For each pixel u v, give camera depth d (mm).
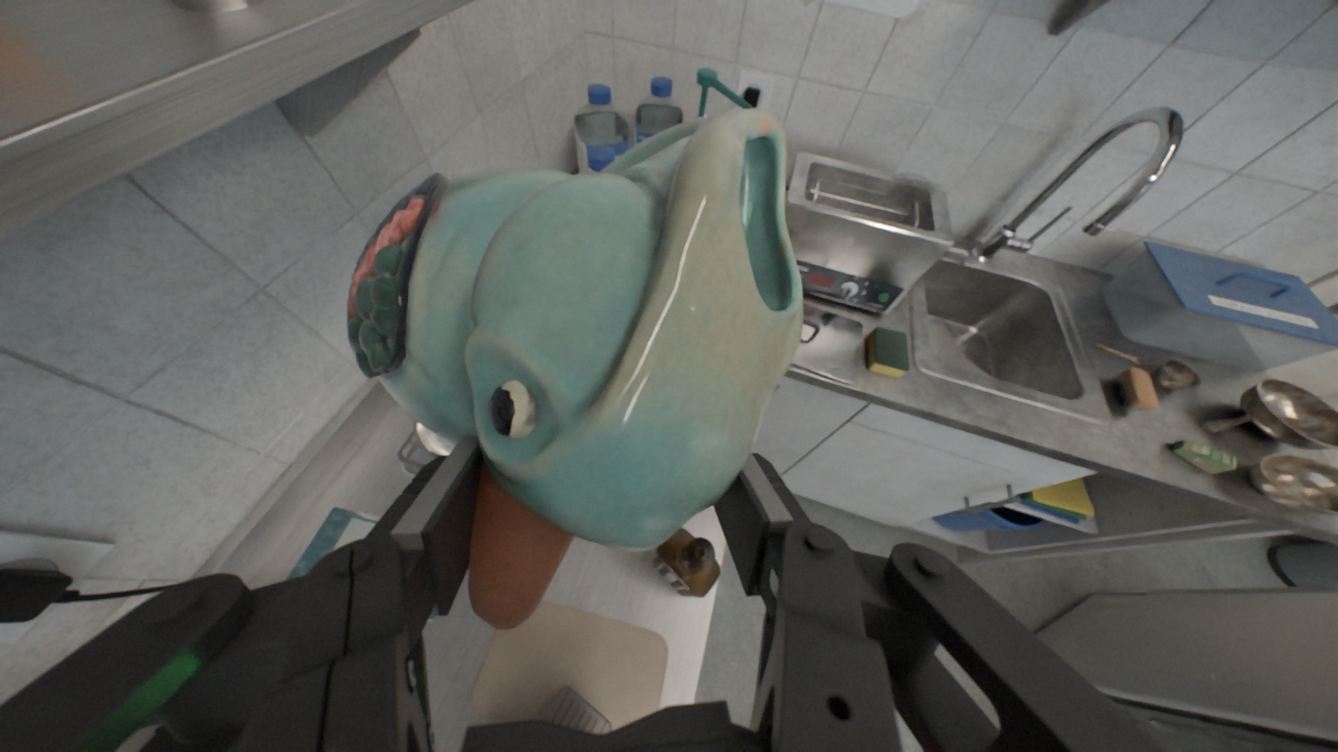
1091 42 651
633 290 67
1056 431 682
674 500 72
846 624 54
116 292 315
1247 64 619
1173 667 879
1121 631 1083
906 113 809
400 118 506
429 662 449
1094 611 1238
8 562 297
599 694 442
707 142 69
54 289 286
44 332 287
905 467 951
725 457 80
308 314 468
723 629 1243
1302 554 1420
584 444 60
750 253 118
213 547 443
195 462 402
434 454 492
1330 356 943
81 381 313
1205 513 798
